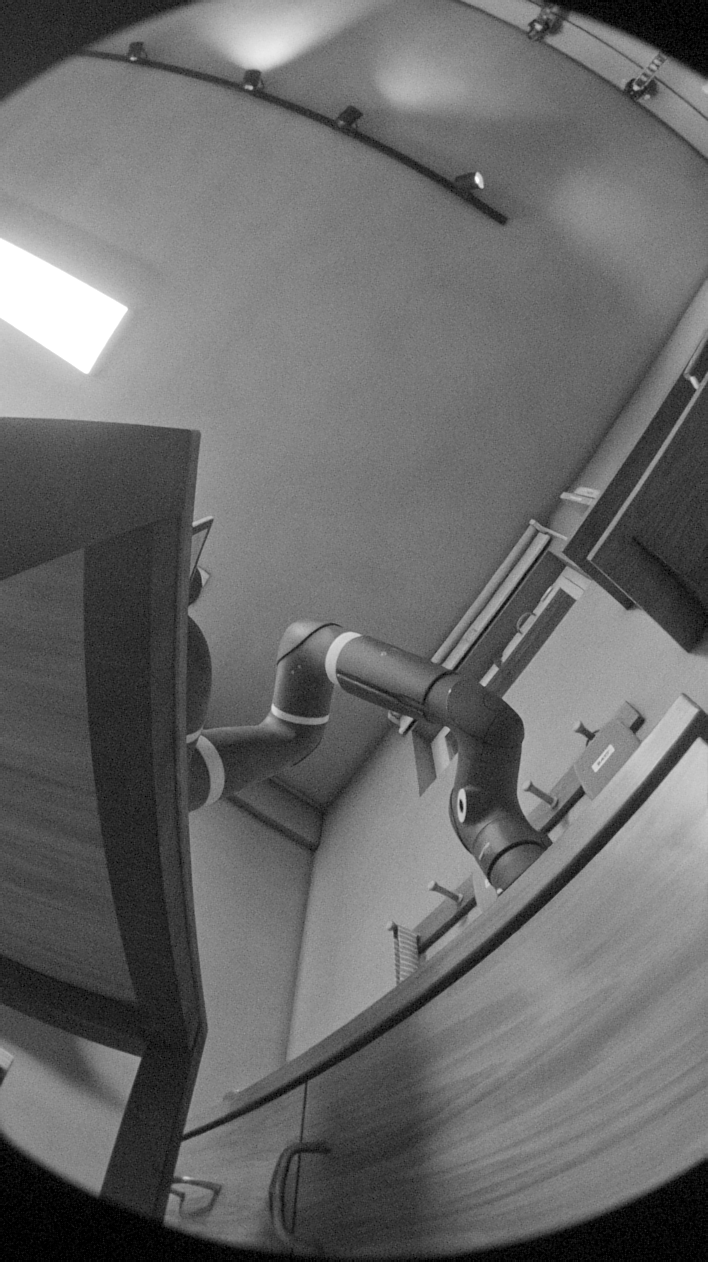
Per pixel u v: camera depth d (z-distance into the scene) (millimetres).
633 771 324
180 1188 370
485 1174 185
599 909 281
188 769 714
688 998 184
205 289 1890
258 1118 396
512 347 1946
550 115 1627
